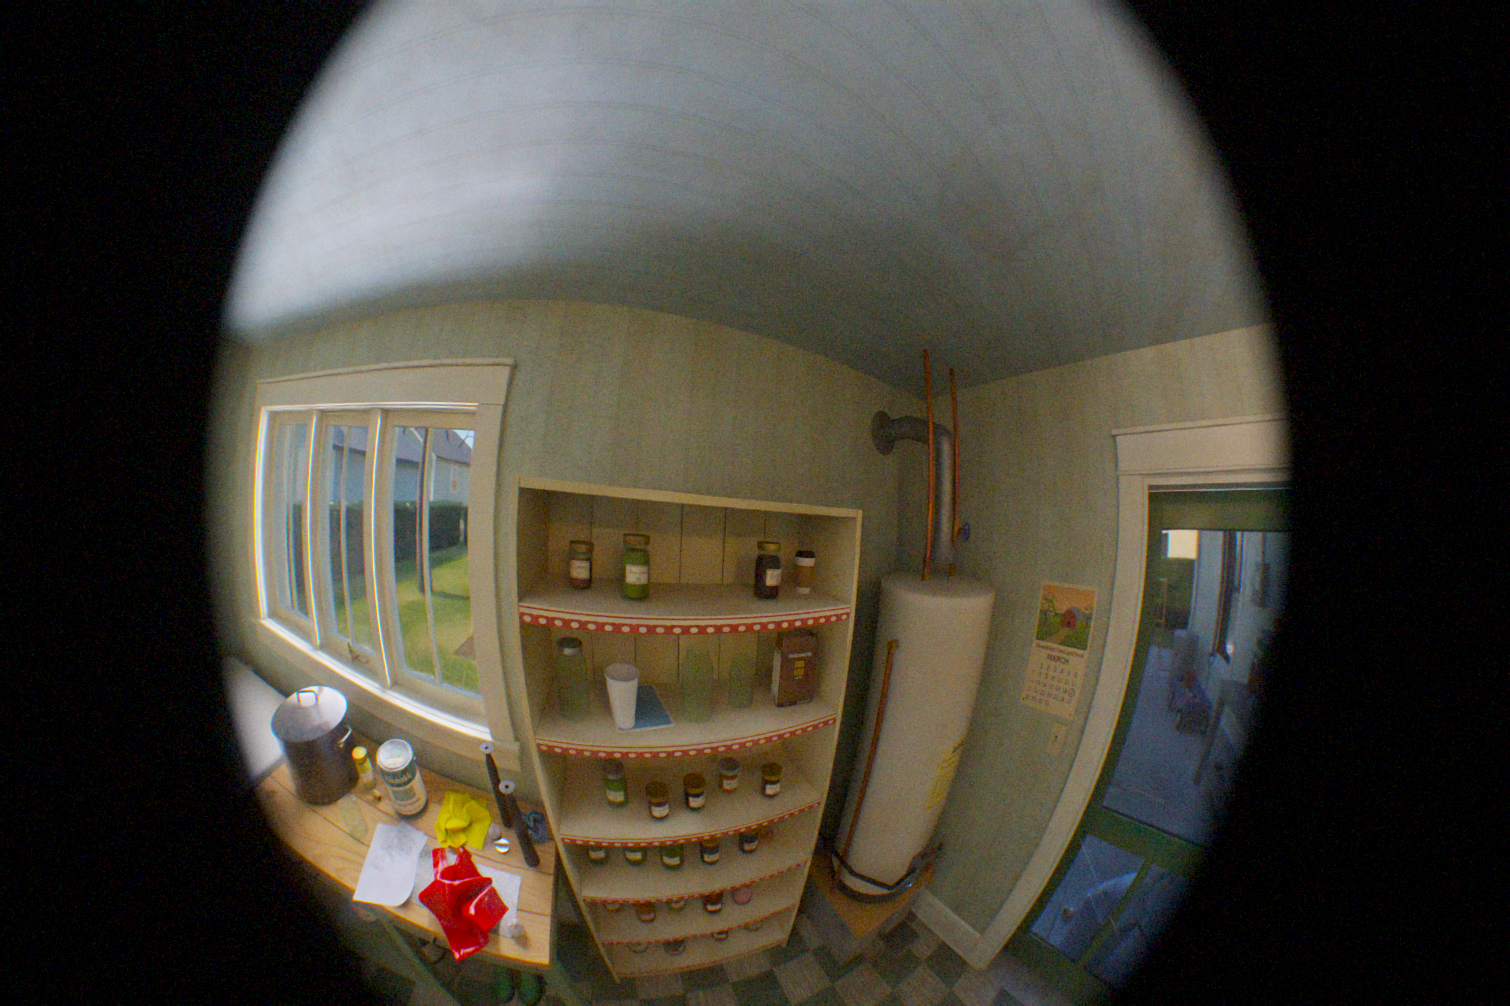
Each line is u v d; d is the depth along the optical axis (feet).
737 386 3.570
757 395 3.664
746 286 2.762
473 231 1.414
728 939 2.533
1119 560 1.494
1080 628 1.927
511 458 2.608
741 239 2.152
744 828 2.361
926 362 3.249
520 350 2.612
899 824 2.519
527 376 2.661
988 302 2.077
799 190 1.626
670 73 0.839
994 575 3.370
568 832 1.724
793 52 0.732
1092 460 1.961
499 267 1.968
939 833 3.068
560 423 2.827
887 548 4.459
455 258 1.575
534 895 1.242
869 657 4.347
